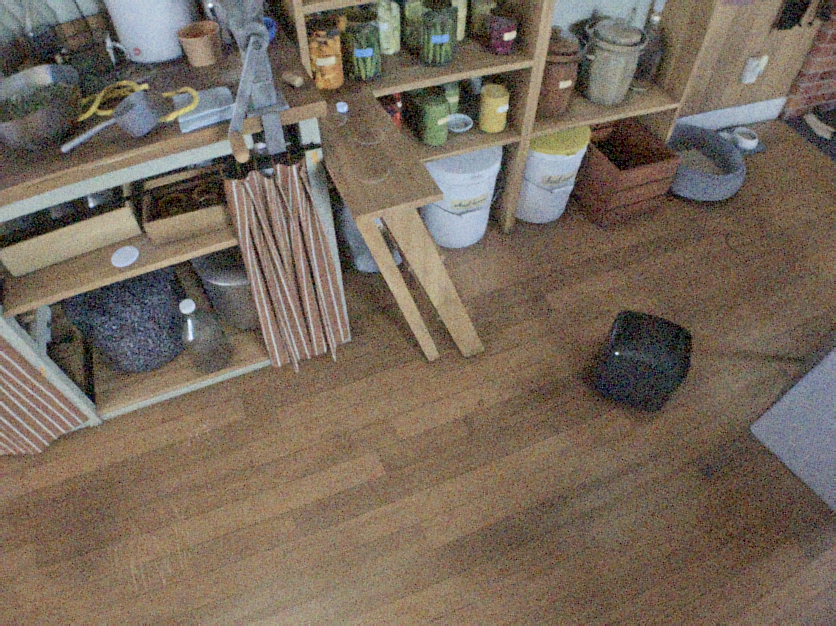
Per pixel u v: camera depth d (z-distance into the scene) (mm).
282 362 1687
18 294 1205
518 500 1488
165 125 1017
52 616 1280
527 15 1472
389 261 1299
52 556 1373
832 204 2267
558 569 1375
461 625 1297
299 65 1148
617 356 1487
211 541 1415
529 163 1920
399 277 1361
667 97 1921
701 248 2074
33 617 1275
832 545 1381
